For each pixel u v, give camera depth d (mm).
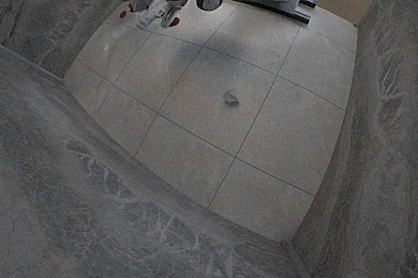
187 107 623
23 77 292
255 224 504
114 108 645
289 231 489
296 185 531
